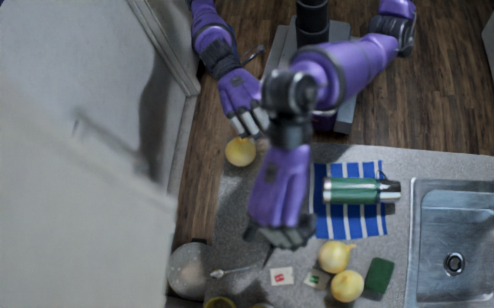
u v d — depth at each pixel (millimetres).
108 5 1247
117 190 311
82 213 256
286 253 962
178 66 1923
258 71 2237
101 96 1306
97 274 276
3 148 168
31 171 195
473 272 994
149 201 381
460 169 959
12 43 782
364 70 699
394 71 2104
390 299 873
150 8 1451
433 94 2013
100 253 282
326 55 637
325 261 865
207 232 1937
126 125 1533
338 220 970
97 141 1309
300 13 1469
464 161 965
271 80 626
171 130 2060
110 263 298
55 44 980
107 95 1350
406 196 962
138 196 354
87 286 259
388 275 868
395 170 993
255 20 2390
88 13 1127
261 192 684
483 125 1893
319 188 1010
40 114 201
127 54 1466
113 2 1279
